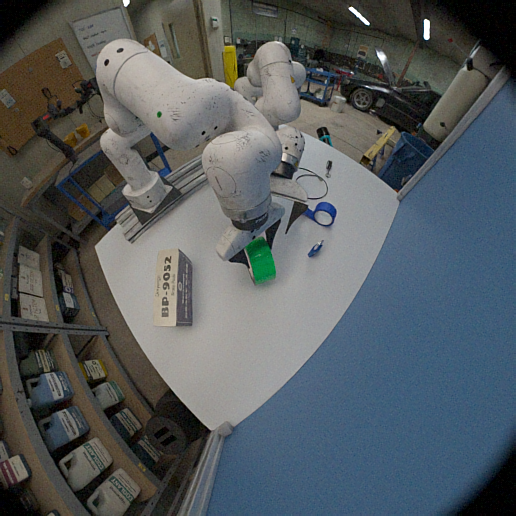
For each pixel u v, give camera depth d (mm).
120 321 1155
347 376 193
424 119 1783
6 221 725
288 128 283
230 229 257
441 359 78
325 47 3889
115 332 1119
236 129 178
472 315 69
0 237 484
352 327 301
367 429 92
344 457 82
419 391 78
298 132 286
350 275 433
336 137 2076
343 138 2078
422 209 297
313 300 414
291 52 3575
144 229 507
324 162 623
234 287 436
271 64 188
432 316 121
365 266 440
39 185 691
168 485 552
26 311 521
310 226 496
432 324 115
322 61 4239
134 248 494
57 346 608
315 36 3187
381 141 1419
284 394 297
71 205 1216
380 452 62
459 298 93
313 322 393
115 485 259
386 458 53
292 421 194
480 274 76
